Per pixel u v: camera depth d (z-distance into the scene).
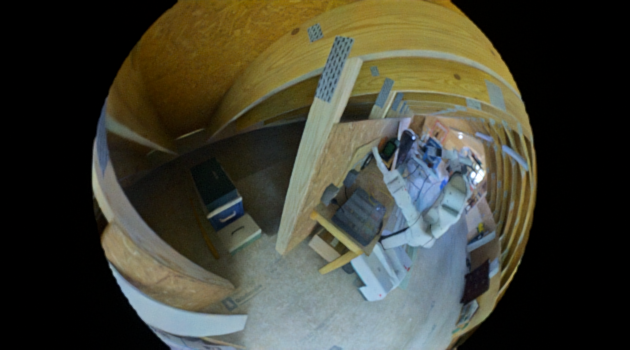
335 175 0.726
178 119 0.753
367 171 1.247
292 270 1.111
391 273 0.891
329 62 0.309
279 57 0.398
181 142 1.455
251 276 0.947
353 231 0.703
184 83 0.352
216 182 1.005
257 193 1.614
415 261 1.422
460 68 0.251
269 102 1.429
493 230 0.996
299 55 0.350
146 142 0.252
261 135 2.513
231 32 0.207
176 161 1.446
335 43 0.265
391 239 0.947
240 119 2.017
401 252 1.089
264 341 0.476
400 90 0.646
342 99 0.349
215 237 1.068
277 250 1.201
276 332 0.594
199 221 1.066
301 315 0.790
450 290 0.928
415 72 0.516
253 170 1.849
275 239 1.293
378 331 0.660
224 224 1.110
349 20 0.196
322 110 0.396
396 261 1.008
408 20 0.100
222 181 1.034
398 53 0.197
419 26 0.094
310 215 0.870
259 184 1.717
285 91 1.226
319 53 0.310
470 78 0.228
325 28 0.249
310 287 1.025
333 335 0.649
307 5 0.166
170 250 0.219
